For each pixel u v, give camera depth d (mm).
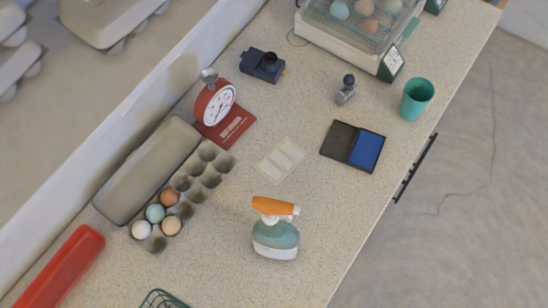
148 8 686
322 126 1267
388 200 1177
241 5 1337
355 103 1298
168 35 724
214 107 1175
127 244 1129
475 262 2030
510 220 2111
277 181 1197
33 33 726
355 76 1336
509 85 2420
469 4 1451
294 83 1326
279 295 1078
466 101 2379
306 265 1107
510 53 2507
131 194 1164
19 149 640
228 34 1359
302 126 1267
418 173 2209
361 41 1311
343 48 1316
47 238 1113
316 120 1275
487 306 1952
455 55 1368
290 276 1096
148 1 680
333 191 1187
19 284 1089
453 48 1378
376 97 1306
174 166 1206
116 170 1218
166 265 1107
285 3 1453
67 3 663
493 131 2305
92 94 678
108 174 1196
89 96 676
